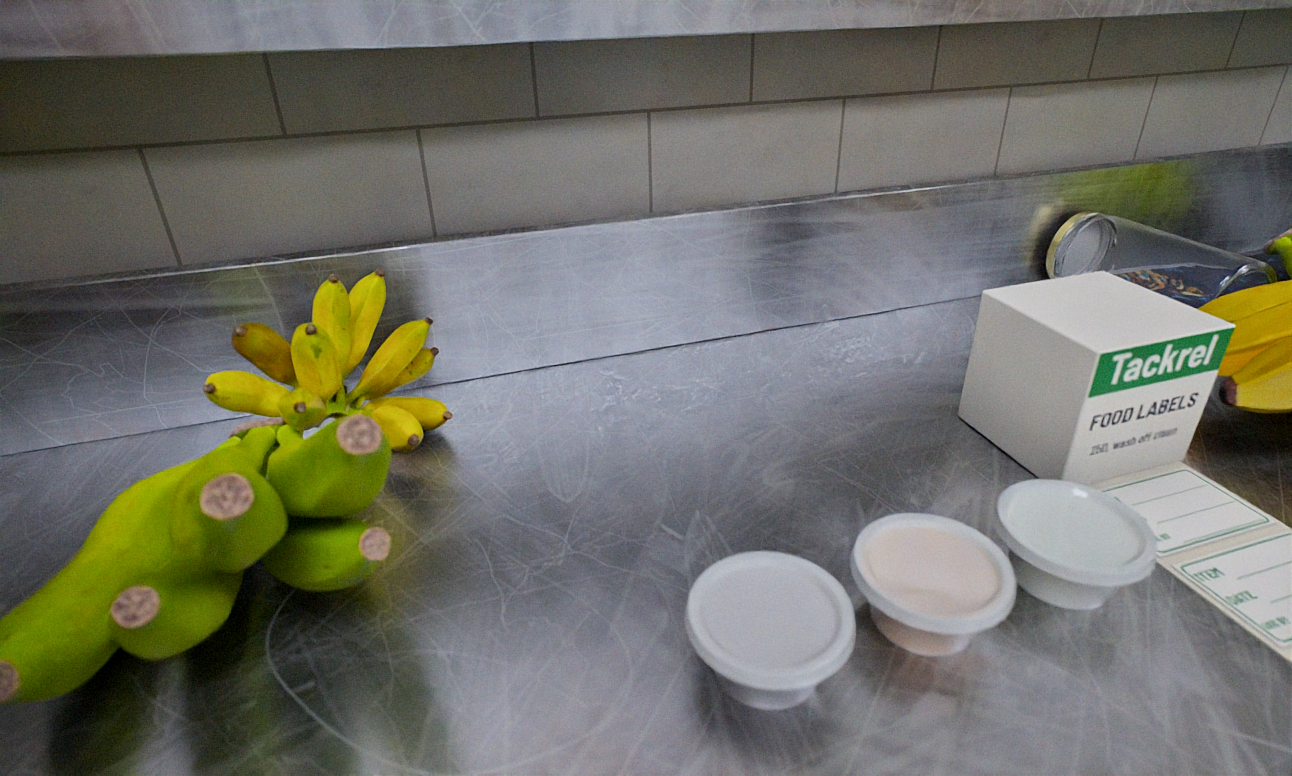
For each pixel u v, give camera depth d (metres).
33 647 0.261
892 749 0.270
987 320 0.428
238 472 0.250
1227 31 0.636
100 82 0.405
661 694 0.292
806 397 0.491
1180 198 0.661
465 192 0.493
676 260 0.528
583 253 0.503
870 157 0.579
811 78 0.535
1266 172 0.681
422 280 0.476
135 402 0.453
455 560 0.360
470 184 0.491
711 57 0.505
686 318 0.552
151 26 0.299
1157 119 0.655
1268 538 0.363
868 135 0.570
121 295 0.424
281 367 0.400
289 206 0.462
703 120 0.523
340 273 0.457
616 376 0.520
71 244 0.434
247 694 0.294
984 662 0.303
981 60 0.572
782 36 0.514
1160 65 0.630
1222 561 0.349
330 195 0.467
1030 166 0.634
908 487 0.405
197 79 0.418
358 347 0.434
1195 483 0.402
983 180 0.585
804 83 0.535
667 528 0.379
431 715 0.285
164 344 0.443
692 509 0.392
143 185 0.433
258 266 0.440
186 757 0.271
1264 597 0.330
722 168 0.544
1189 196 0.663
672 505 0.395
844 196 0.550
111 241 0.440
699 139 0.528
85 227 0.433
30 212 0.421
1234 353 0.443
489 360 0.516
